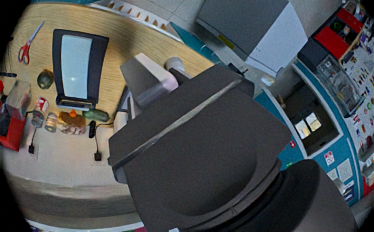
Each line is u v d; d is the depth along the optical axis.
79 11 0.122
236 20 0.576
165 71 0.112
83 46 0.191
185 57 0.410
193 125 0.055
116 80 0.374
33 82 0.141
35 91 0.168
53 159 0.258
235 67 1.745
